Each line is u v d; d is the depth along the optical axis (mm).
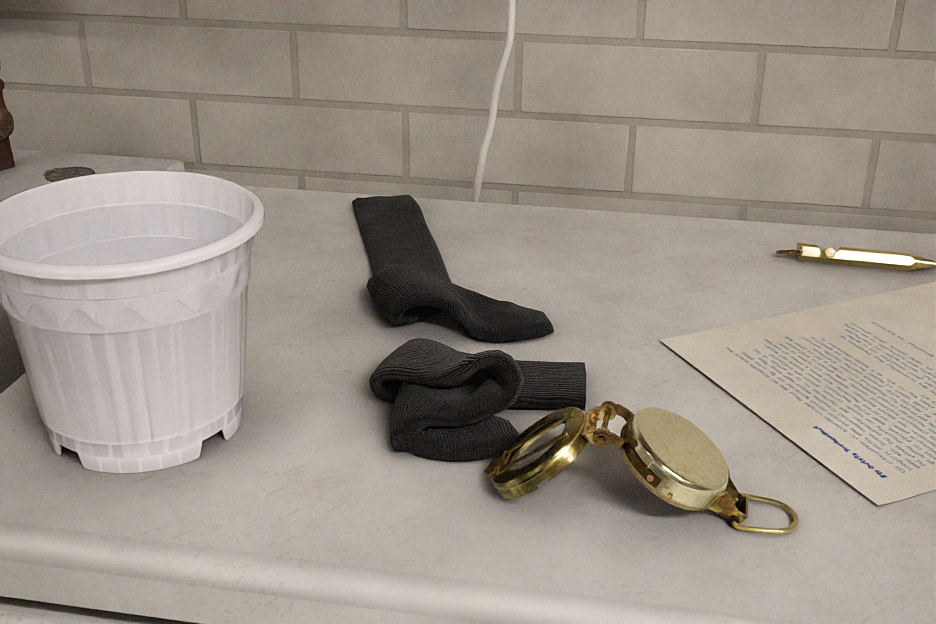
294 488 615
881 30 990
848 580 547
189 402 618
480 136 1101
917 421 683
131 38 1124
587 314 819
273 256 914
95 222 687
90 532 578
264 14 1088
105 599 578
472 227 977
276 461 640
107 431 611
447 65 1076
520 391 647
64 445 631
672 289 860
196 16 1102
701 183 1080
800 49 1010
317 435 665
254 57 1109
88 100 1162
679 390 717
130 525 584
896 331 795
